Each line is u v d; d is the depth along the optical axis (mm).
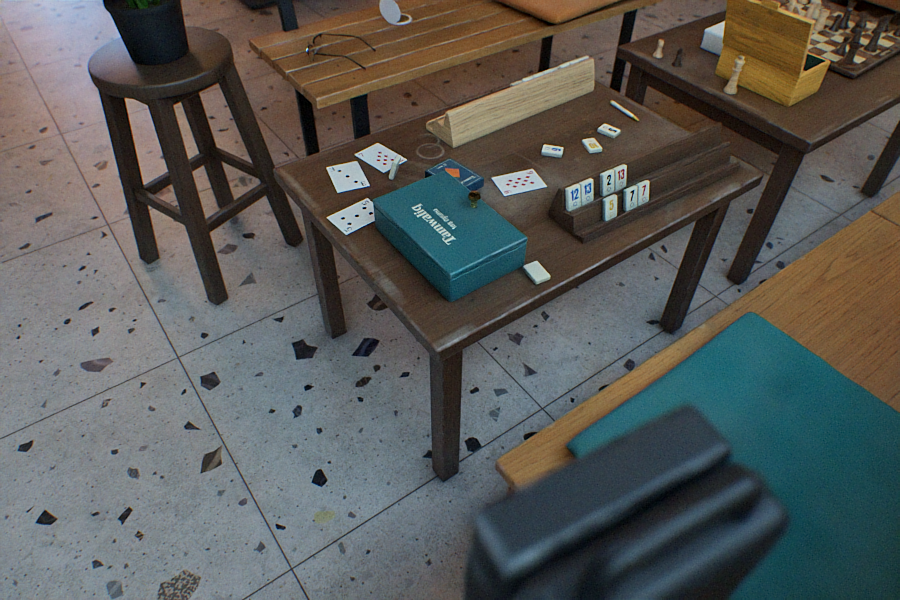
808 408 804
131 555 1150
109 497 1229
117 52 1344
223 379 1434
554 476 331
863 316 981
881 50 1608
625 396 868
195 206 1431
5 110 2257
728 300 1635
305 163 1232
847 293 1016
